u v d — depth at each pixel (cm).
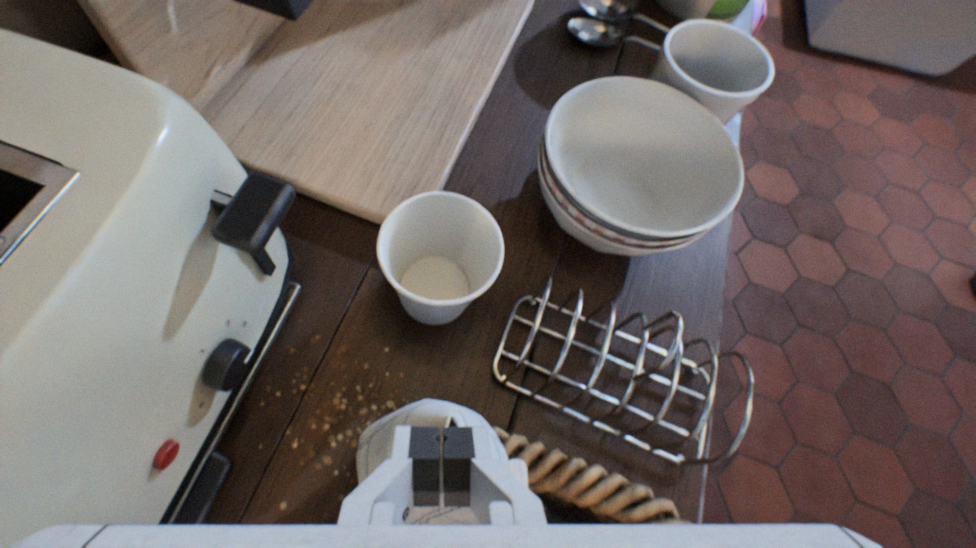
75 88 19.7
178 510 27.8
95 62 20.6
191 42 36.9
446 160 40.2
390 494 13.1
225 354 25.3
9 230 16.4
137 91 19.8
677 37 41.8
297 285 34.7
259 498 29.7
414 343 34.9
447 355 34.6
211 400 27.3
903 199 155.4
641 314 30.3
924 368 128.6
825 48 186.4
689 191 36.3
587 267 38.5
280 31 46.6
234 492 29.8
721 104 37.9
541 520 11.7
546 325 36.0
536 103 46.7
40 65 20.2
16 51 20.5
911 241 147.8
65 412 17.1
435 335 35.2
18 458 15.8
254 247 20.7
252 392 32.7
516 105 46.5
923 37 172.6
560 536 10.4
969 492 114.5
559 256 39.3
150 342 20.3
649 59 50.5
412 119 42.1
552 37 51.4
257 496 29.8
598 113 38.4
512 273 37.9
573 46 50.9
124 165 18.0
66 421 17.2
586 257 38.9
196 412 26.0
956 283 141.5
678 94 36.2
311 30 46.9
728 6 51.5
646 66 50.0
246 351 26.4
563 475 25.2
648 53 51.0
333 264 37.5
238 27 41.2
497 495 12.9
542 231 39.9
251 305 28.6
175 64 36.2
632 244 32.0
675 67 38.3
